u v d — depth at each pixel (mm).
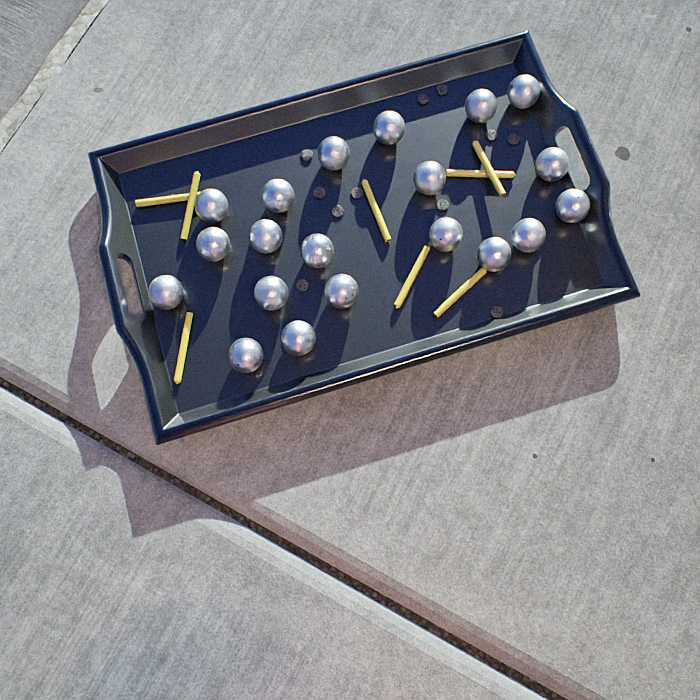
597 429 872
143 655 815
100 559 841
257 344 859
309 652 814
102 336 908
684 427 872
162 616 825
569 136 970
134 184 945
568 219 900
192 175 947
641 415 876
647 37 1006
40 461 870
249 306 902
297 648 815
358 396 885
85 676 810
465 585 830
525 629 817
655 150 963
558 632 816
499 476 860
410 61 1001
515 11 1019
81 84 997
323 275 911
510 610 823
